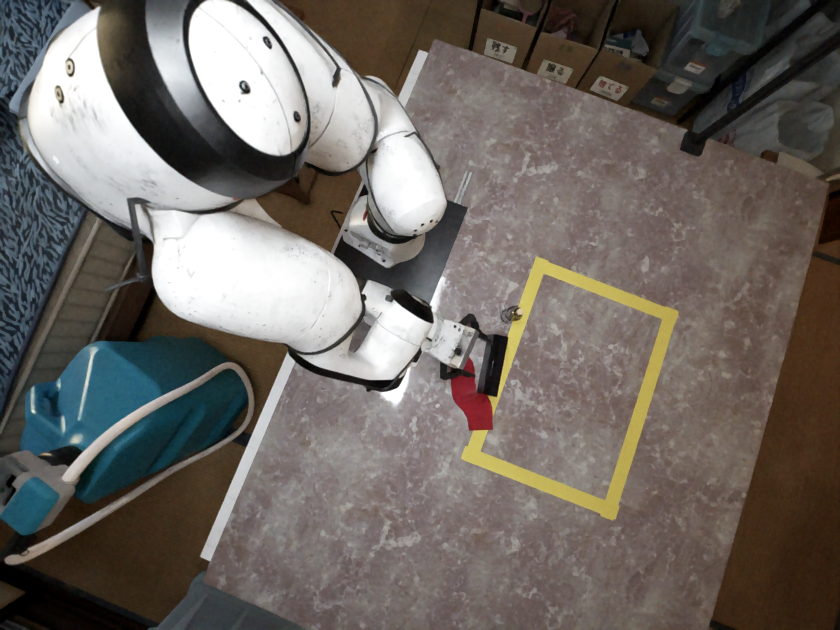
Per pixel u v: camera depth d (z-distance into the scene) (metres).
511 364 0.798
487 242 0.830
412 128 0.440
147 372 0.980
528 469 0.773
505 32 1.452
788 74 0.623
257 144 0.158
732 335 0.806
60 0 1.087
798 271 0.823
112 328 1.208
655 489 0.768
